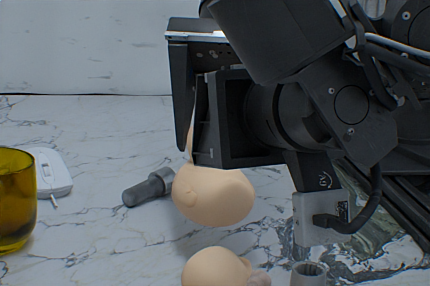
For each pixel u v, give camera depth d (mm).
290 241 771
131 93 1261
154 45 1242
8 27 1202
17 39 1211
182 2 1235
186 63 714
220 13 458
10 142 1008
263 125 528
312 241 503
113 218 800
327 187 509
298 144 508
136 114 1159
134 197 822
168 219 805
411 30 449
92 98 1229
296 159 515
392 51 454
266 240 770
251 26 450
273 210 843
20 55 1220
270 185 913
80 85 1247
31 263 699
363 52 437
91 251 727
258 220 815
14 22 1202
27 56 1221
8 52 1214
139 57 1243
